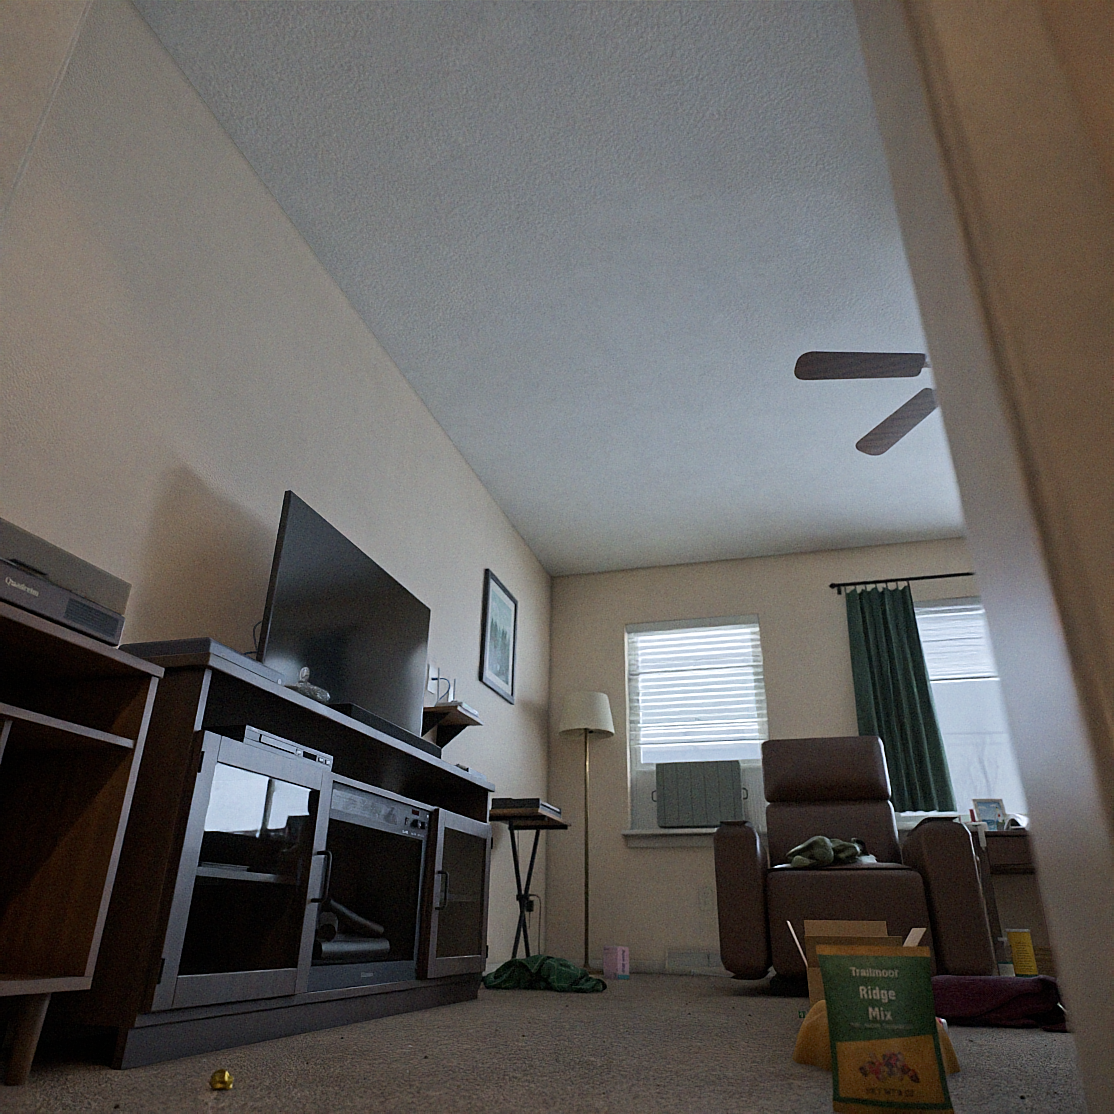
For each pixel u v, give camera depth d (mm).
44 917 1327
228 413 2390
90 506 1868
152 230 2157
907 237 587
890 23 570
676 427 3980
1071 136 440
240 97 2420
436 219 2828
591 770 5059
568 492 4585
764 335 3358
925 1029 1084
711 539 5114
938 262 503
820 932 2248
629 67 2321
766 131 2502
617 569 5557
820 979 1937
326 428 2924
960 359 474
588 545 5215
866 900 2959
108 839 1354
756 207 2765
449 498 3995
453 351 3475
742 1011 2428
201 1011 1495
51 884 1348
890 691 4675
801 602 5133
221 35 2252
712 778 4762
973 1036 1906
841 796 3721
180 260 2253
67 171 1901
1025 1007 2117
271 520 2544
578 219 2821
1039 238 420
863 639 4824
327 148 2575
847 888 2994
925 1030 1084
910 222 572
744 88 2375
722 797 4706
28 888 1357
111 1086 1190
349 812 2072
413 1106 1084
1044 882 414
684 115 2456
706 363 3528
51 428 1786
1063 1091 1248
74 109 1940
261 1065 1385
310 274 2923
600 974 4320
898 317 3250
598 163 2613
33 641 1296
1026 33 478
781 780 3791
